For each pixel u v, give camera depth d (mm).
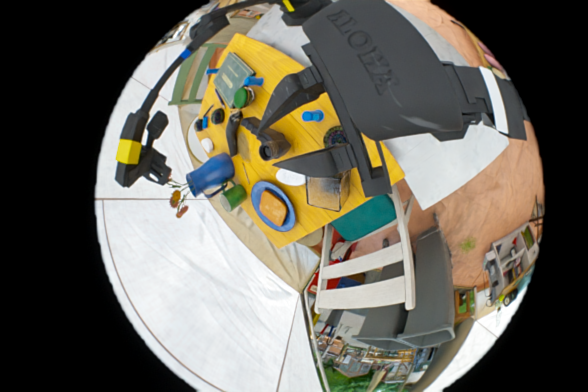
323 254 699
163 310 126
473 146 239
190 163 1013
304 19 216
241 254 957
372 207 625
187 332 146
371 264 467
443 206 880
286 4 118
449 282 477
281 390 148
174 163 694
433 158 329
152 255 225
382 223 641
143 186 316
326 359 8372
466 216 794
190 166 996
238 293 549
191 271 384
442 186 348
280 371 252
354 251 1440
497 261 477
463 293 1052
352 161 120
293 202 493
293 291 1145
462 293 1061
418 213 1007
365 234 710
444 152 304
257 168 493
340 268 568
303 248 1517
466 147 256
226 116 444
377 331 524
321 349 3742
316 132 351
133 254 126
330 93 102
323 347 3823
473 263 866
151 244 248
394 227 1156
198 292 335
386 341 667
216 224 967
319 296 561
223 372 103
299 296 1159
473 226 777
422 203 402
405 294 313
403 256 389
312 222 499
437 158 323
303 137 372
